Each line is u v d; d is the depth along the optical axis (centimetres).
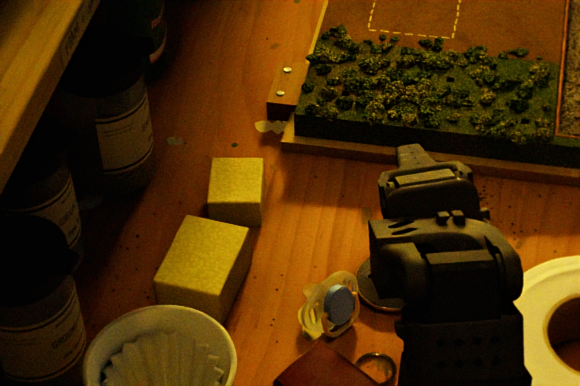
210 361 90.8
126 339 91.6
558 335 96.6
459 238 60.0
